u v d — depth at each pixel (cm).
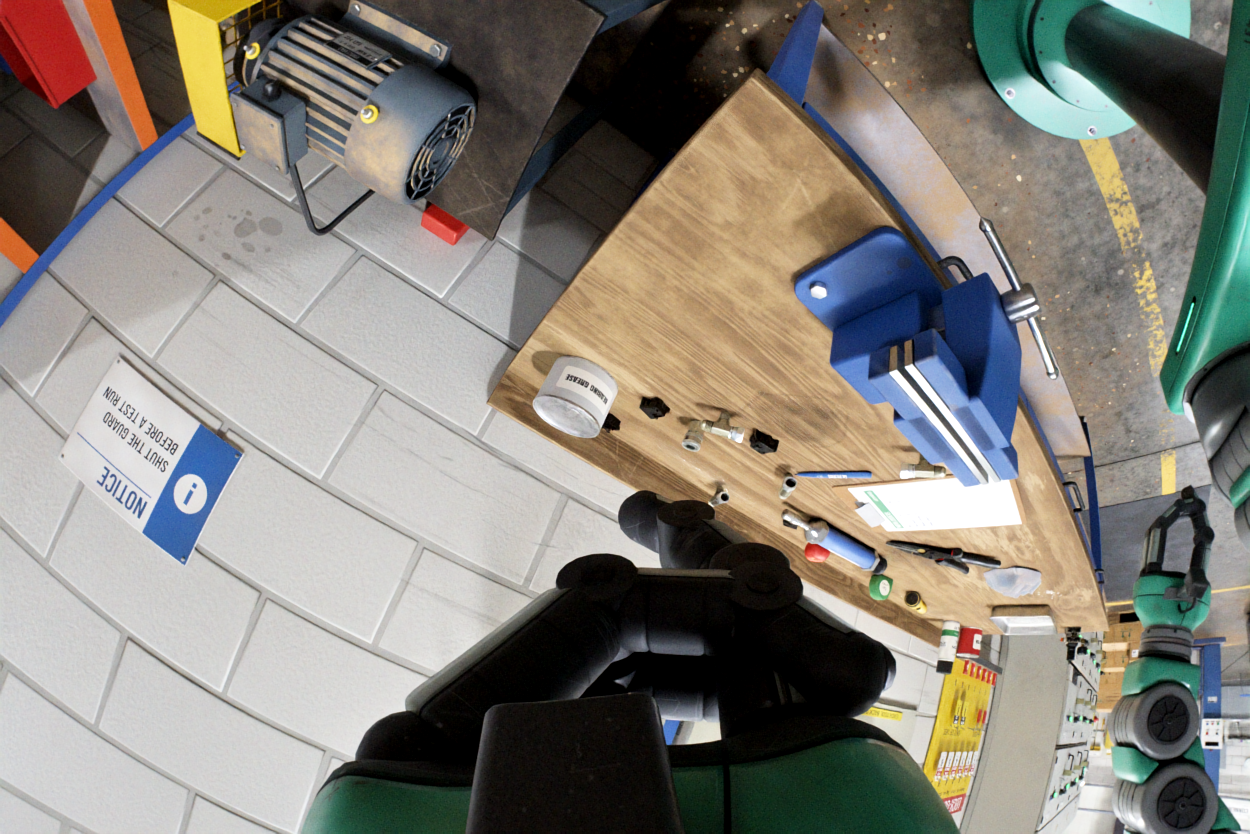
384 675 61.0
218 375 57.4
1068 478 169.0
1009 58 59.2
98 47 25.0
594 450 90.1
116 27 25.3
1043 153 75.0
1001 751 150.9
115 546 40.9
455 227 82.1
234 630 49.9
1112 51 32.1
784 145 31.7
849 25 73.9
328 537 62.5
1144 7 29.2
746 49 88.8
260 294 63.8
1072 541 61.9
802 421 64.6
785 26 80.1
